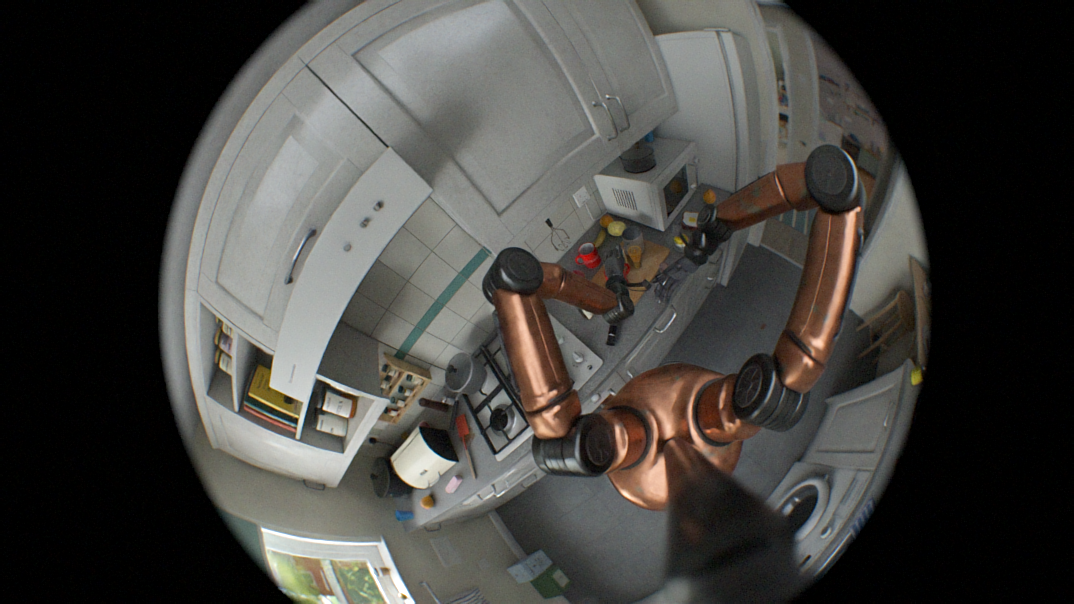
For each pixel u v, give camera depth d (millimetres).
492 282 374
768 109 452
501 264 356
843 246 79
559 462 282
